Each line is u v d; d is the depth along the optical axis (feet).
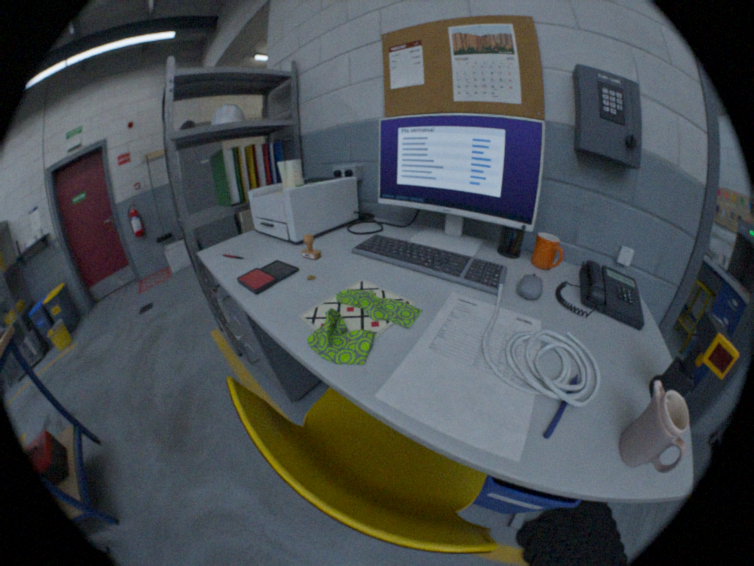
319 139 3.491
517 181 1.594
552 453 0.482
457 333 1.182
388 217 3.343
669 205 0.749
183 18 2.349
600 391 0.624
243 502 1.496
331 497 0.460
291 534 1.237
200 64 5.530
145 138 5.268
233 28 3.341
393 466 1.216
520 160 1.503
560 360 0.881
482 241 2.318
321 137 3.444
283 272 1.889
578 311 1.146
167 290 6.142
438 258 1.879
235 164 3.101
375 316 1.307
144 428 1.904
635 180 1.029
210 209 3.446
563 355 0.876
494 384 0.855
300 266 2.001
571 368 0.814
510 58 1.303
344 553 1.078
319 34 2.372
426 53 1.793
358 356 1.052
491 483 1.008
